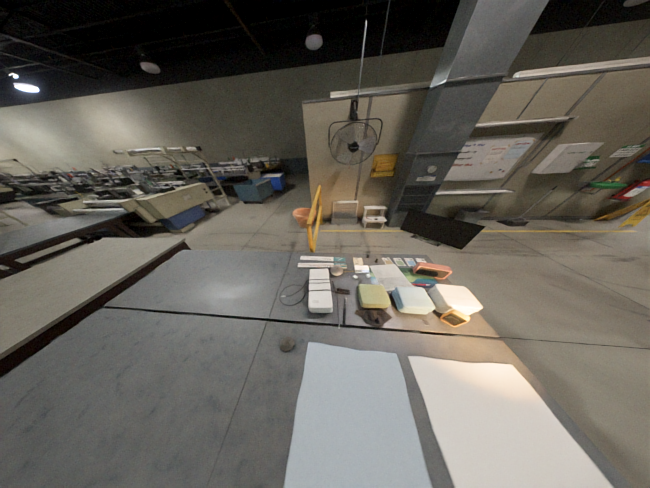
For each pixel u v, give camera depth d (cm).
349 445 50.3
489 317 142.8
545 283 171.3
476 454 47.5
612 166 222.5
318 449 50.0
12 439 55.8
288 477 46.0
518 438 49.6
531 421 52.3
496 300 157.1
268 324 87.3
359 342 76.6
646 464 76.4
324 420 55.2
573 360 112.6
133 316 96.8
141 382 67.9
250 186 441.3
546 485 42.7
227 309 97.2
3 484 48.0
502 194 267.8
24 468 50.3
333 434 52.4
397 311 89.4
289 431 53.7
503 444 48.8
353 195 295.8
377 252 238.0
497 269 193.4
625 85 167.0
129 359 76.1
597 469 44.2
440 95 163.6
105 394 65.1
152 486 46.2
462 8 137.1
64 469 49.7
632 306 143.9
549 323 135.3
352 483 44.6
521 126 199.6
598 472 43.8
